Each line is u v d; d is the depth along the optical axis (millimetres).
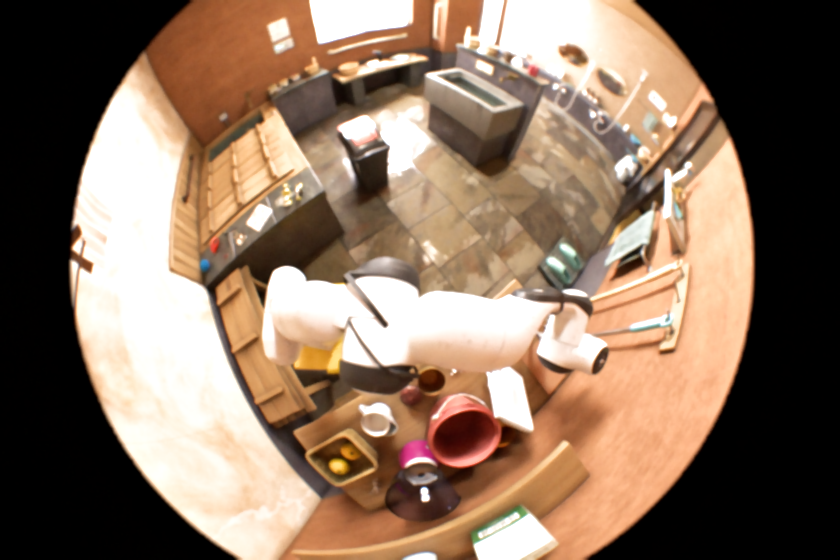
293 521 315
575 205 1773
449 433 553
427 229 1646
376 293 306
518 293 329
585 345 358
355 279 330
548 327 409
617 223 1715
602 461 179
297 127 2033
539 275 1527
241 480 331
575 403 445
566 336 360
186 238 897
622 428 211
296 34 1148
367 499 445
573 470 187
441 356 247
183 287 734
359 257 1570
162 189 692
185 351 548
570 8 806
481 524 161
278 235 1178
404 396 591
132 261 360
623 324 531
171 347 467
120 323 201
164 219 691
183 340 570
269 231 1084
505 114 1319
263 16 687
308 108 1912
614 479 108
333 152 1946
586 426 323
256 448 566
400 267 332
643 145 1597
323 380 1275
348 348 283
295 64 1502
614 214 1770
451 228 1651
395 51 2037
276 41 1083
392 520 340
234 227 1079
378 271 323
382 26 1604
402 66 2169
